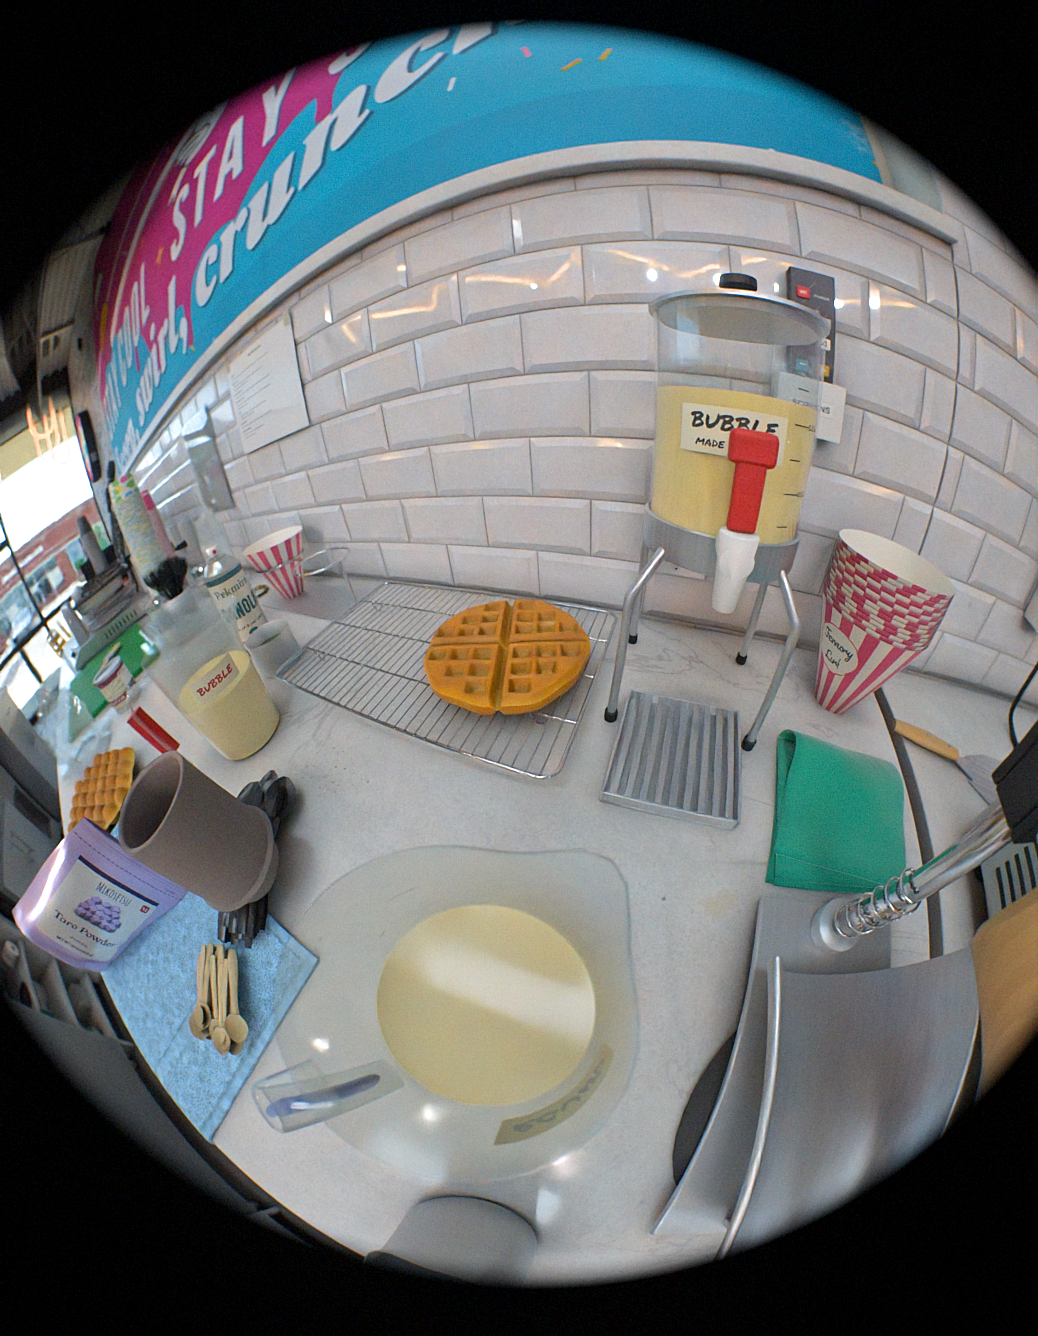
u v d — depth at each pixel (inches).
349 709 13.53
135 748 12.44
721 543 7.18
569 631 15.66
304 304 12.60
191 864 5.04
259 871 6.81
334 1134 2.44
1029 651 7.56
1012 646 8.37
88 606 20.41
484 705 12.29
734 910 7.40
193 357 21.02
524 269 9.81
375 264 10.54
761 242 5.79
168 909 6.31
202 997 4.19
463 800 11.13
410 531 21.32
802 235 4.71
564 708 14.10
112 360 23.53
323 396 16.81
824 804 8.89
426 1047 3.63
